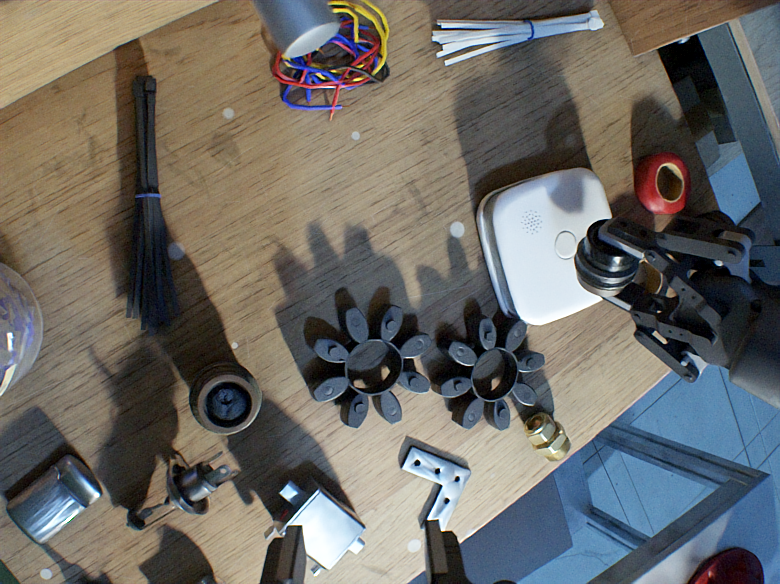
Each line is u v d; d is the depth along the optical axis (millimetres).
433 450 492
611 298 459
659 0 483
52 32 305
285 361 444
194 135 411
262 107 427
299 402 449
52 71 357
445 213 484
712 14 447
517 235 470
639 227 419
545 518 1251
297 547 236
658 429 1683
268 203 433
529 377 521
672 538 827
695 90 854
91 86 383
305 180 442
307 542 427
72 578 393
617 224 424
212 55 412
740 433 1824
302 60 423
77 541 394
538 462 530
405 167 470
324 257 451
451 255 488
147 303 398
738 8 424
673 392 1696
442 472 491
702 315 390
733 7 427
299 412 450
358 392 441
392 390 476
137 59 393
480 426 506
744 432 1831
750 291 364
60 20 297
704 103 906
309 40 112
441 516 493
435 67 474
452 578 214
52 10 281
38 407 382
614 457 1628
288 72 433
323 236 449
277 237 437
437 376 484
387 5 457
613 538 1333
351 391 454
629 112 547
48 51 325
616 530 1321
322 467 458
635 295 453
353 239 458
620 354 557
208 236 419
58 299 384
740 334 385
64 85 377
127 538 407
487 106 493
